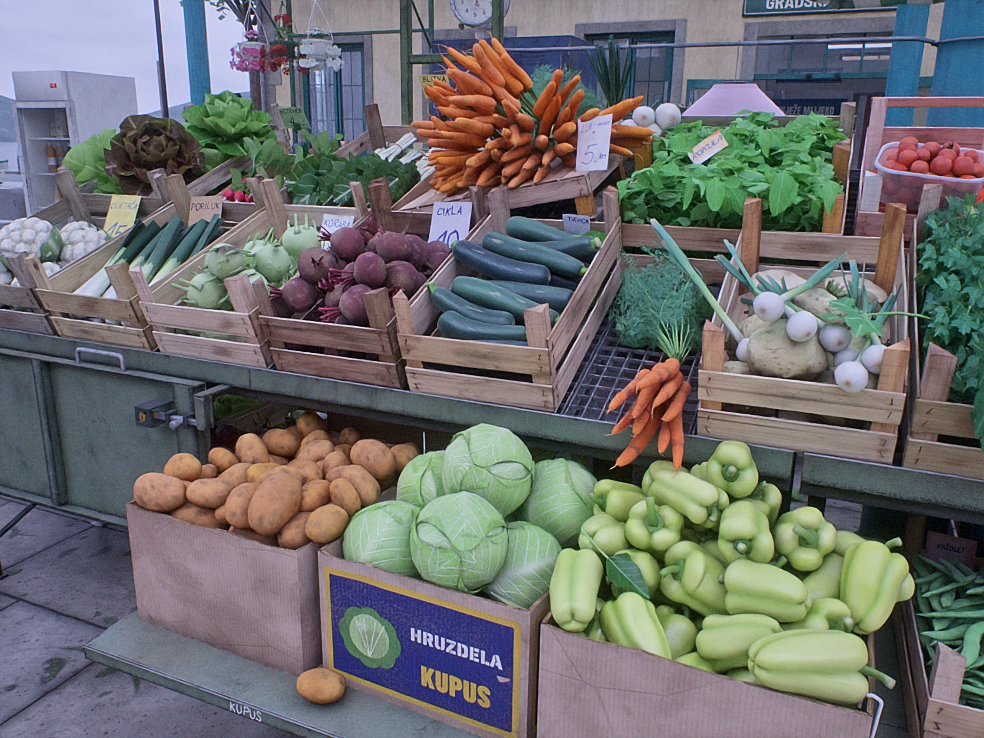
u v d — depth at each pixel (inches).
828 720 37.44
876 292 59.29
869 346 47.38
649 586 45.32
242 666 53.90
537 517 52.67
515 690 45.91
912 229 61.04
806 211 62.53
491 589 49.34
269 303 60.49
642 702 41.52
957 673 43.53
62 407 74.28
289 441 66.92
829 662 37.23
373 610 49.42
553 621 44.67
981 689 44.25
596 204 72.23
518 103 72.58
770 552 43.21
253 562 52.03
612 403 47.78
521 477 50.97
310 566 51.63
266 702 50.48
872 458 47.62
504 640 45.34
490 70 69.35
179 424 64.77
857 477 47.87
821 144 71.09
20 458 78.68
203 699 52.03
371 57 458.67
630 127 70.65
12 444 78.66
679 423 50.25
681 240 66.18
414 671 49.02
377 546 49.42
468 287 59.25
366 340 58.58
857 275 55.20
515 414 56.25
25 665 75.75
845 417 46.68
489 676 46.47
